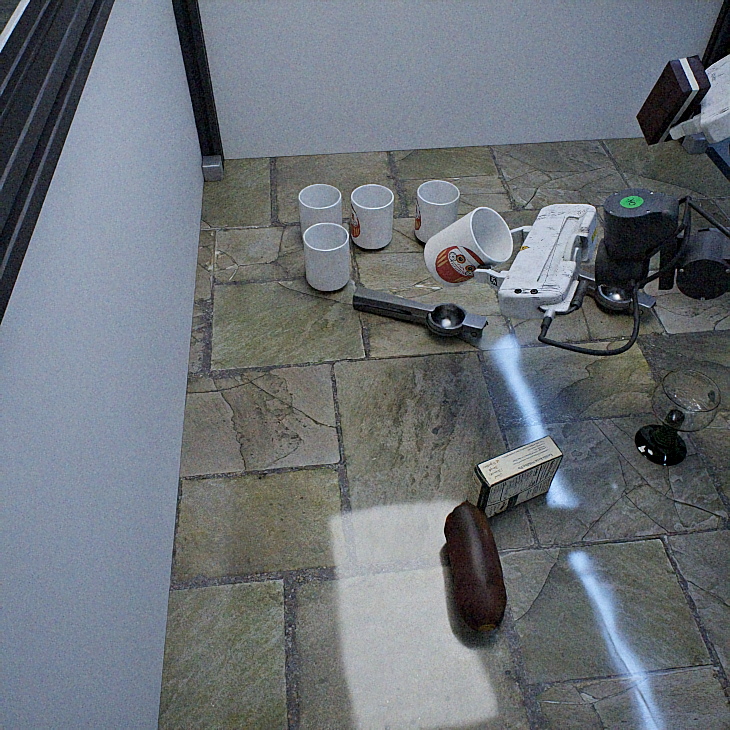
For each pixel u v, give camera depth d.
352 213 1.196
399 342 1.084
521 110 1.435
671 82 0.912
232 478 0.912
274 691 0.732
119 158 0.736
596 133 1.497
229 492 0.897
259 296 1.154
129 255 0.746
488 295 1.161
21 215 0.370
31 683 0.424
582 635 0.775
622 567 0.831
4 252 0.348
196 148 1.318
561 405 1.001
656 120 0.967
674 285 1.182
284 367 1.046
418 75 1.353
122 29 0.796
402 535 0.857
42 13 0.495
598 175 1.413
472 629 0.779
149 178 0.877
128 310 0.723
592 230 0.835
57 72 0.443
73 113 0.469
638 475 0.920
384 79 1.351
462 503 0.827
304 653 0.759
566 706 0.725
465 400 1.005
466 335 1.096
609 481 0.914
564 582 0.818
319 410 0.990
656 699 0.730
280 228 1.282
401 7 1.253
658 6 1.306
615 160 1.452
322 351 1.070
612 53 1.365
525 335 1.097
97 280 0.624
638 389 1.023
